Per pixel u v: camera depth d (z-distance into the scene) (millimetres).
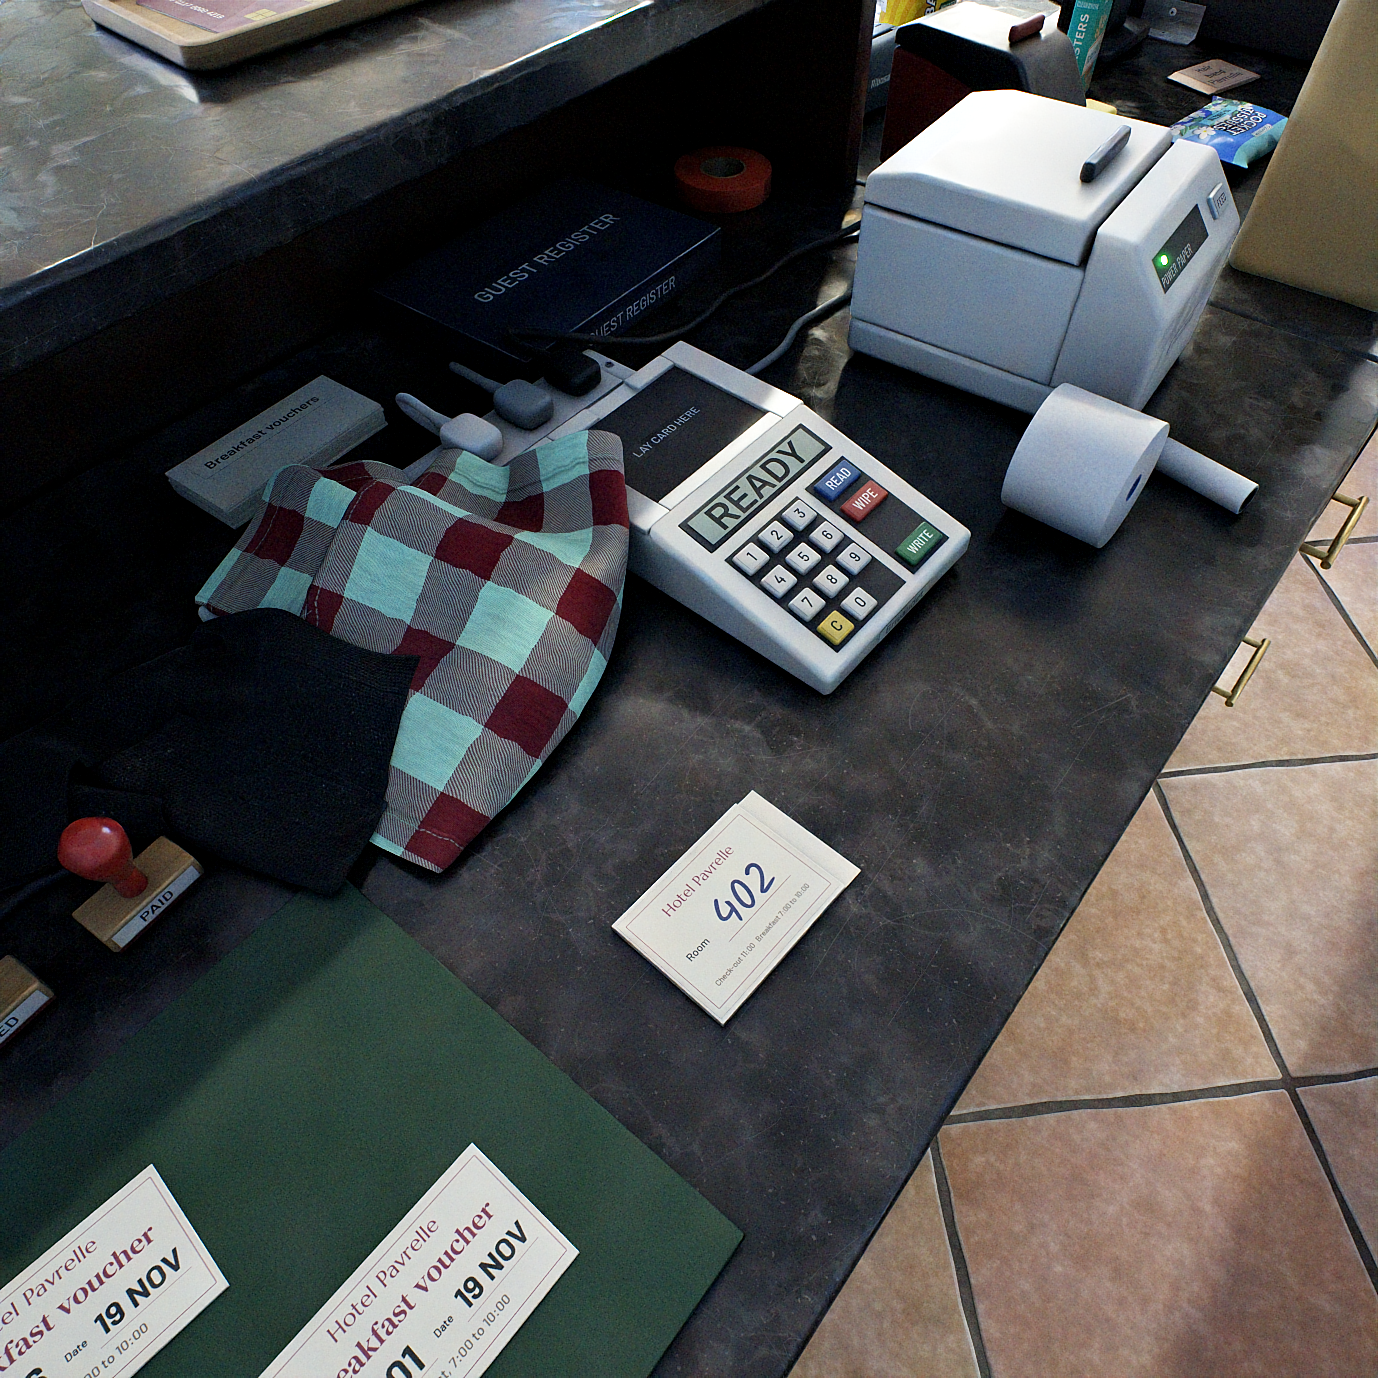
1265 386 640
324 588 461
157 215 385
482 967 404
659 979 400
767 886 420
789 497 518
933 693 488
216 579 502
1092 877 427
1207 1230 1102
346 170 431
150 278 389
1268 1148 1153
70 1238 341
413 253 712
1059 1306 1059
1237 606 522
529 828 444
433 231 717
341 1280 333
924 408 629
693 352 580
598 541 490
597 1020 390
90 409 588
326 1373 317
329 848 428
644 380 566
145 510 578
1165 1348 1035
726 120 838
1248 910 1337
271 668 451
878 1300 1064
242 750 452
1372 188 646
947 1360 1031
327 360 669
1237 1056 1218
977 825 442
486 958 406
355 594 466
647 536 499
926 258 584
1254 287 712
